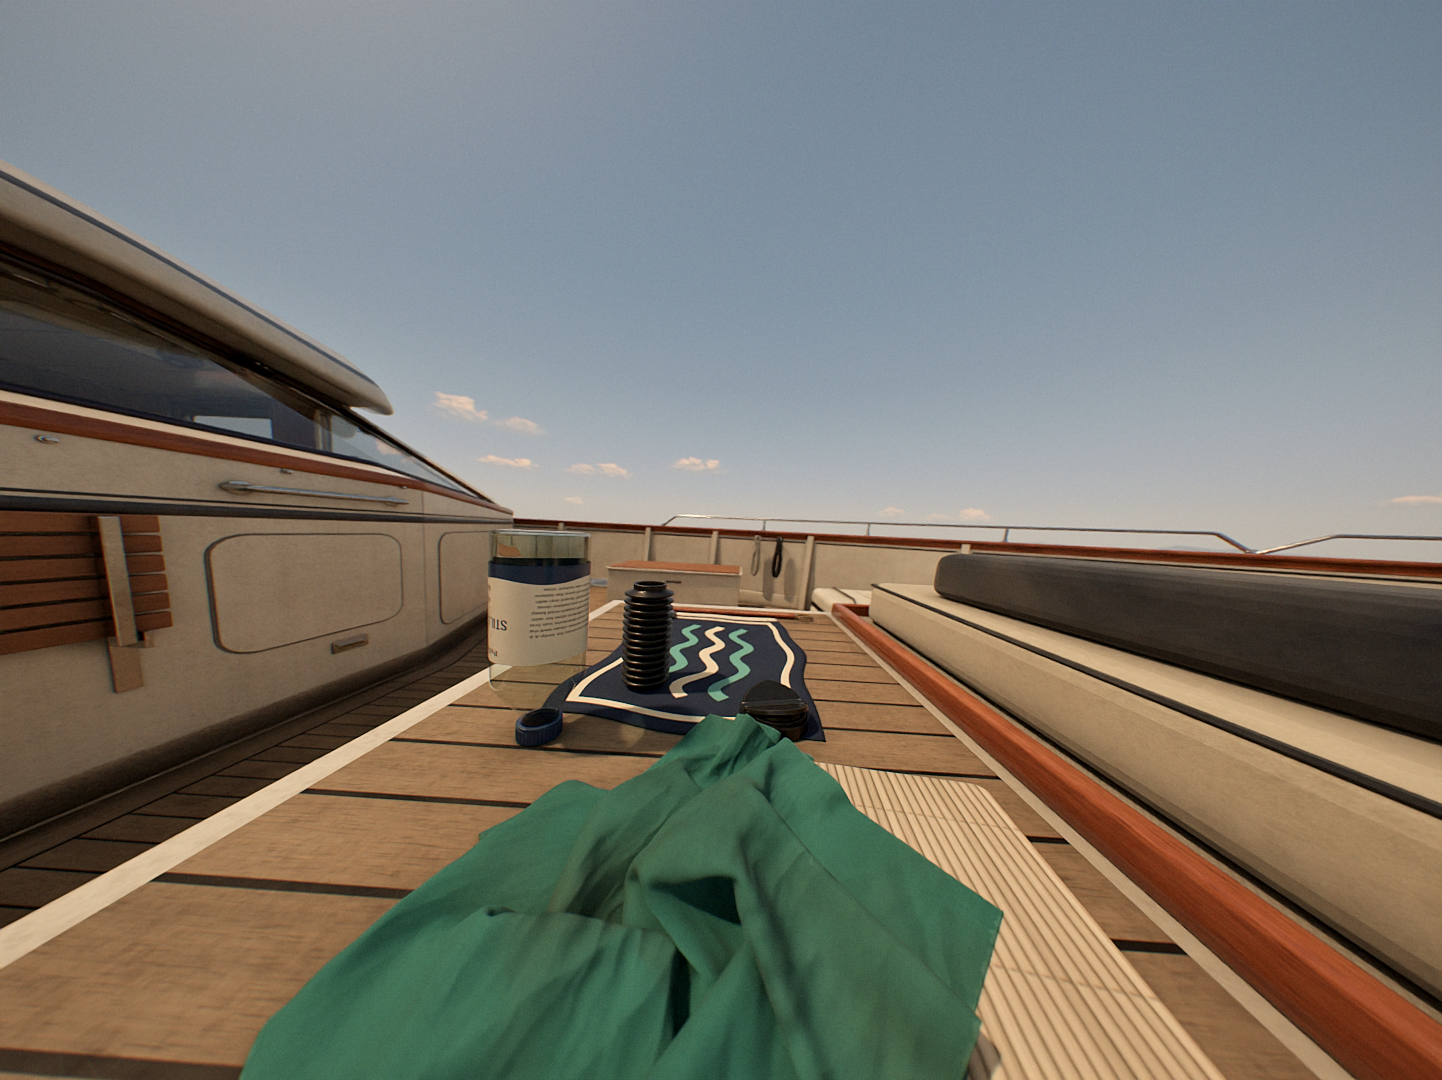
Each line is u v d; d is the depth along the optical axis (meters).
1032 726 0.311
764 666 0.437
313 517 0.965
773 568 2.719
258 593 0.865
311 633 0.983
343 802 0.200
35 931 0.136
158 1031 0.110
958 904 0.158
